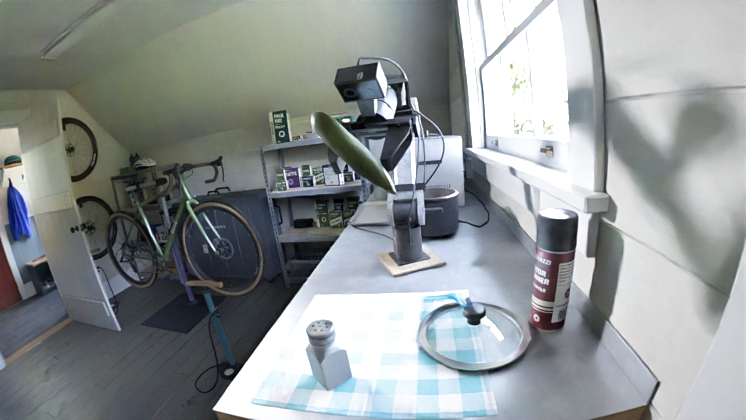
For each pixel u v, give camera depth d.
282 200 2.842
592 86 0.355
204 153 2.832
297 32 1.885
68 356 1.517
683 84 0.202
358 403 0.352
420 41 1.949
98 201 2.431
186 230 1.838
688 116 0.204
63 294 1.946
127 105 2.328
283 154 2.720
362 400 0.356
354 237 1.029
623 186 0.337
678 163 0.229
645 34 0.238
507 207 0.964
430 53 2.032
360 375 0.404
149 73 2.055
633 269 0.318
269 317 2.166
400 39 1.942
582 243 0.439
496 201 1.116
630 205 0.323
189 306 2.343
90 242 2.376
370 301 0.611
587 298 0.437
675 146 0.230
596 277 0.416
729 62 0.137
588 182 0.405
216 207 1.753
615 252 0.362
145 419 1.134
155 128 2.639
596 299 0.413
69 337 1.756
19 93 1.505
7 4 0.607
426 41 1.947
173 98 2.326
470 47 1.311
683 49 0.189
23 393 1.020
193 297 2.399
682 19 0.177
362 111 0.448
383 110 0.459
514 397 0.324
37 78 1.505
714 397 0.066
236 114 2.553
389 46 1.995
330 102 2.466
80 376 1.345
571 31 0.377
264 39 1.917
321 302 0.623
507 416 0.298
